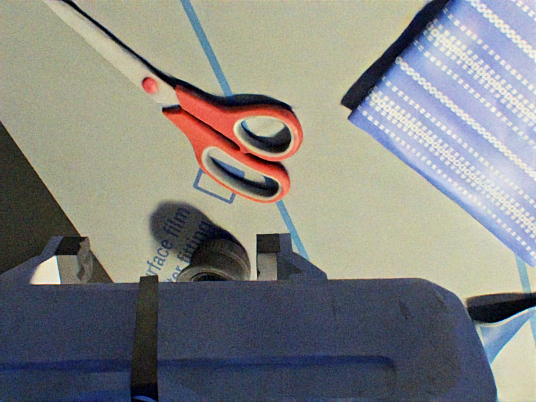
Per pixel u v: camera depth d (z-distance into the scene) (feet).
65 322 0.566
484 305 1.483
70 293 0.607
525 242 1.286
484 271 1.426
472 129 1.180
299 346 0.538
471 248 1.393
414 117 1.185
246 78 1.247
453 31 1.066
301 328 0.560
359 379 0.513
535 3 1.013
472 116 1.161
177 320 0.570
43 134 1.443
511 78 1.098
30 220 1.460
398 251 1.441
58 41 1.283
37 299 0.598
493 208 1.273
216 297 0.602
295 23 1.157
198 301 0.596
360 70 1.188
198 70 1.258
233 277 1.402
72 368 0.523
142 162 1.434
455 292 1.483
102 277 1.664
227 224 1.498
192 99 1.262
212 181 1.426
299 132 1.263
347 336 0.550
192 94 1.268
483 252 1.393
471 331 0.540
